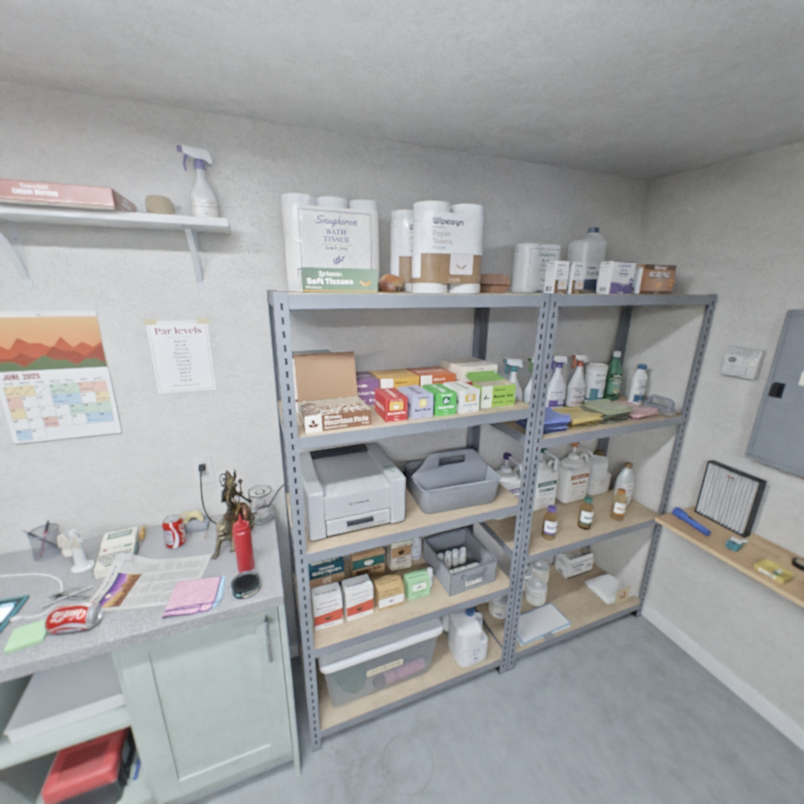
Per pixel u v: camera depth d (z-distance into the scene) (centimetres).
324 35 84.0
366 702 162.6
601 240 168.8
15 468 129.6
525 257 159.3
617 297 147.4
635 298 151.0
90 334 126.4
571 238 186.5
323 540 134.5
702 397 179.9
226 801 138.7
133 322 130.6
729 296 165.9
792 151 142.8
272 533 145.5
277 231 139.0
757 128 129.8
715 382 174.2
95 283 123.9
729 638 178.9
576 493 209.9
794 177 142.9
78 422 131.6
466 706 170.9
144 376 136.1
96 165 116.3
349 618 151.9
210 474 153.3
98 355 128.7
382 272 157.1
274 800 139.1
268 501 166.1
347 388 137.9
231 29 82.4
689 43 85.3
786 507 154.4
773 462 148.6
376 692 166.7
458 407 139.4
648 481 209.6
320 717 156.8
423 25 80.4
